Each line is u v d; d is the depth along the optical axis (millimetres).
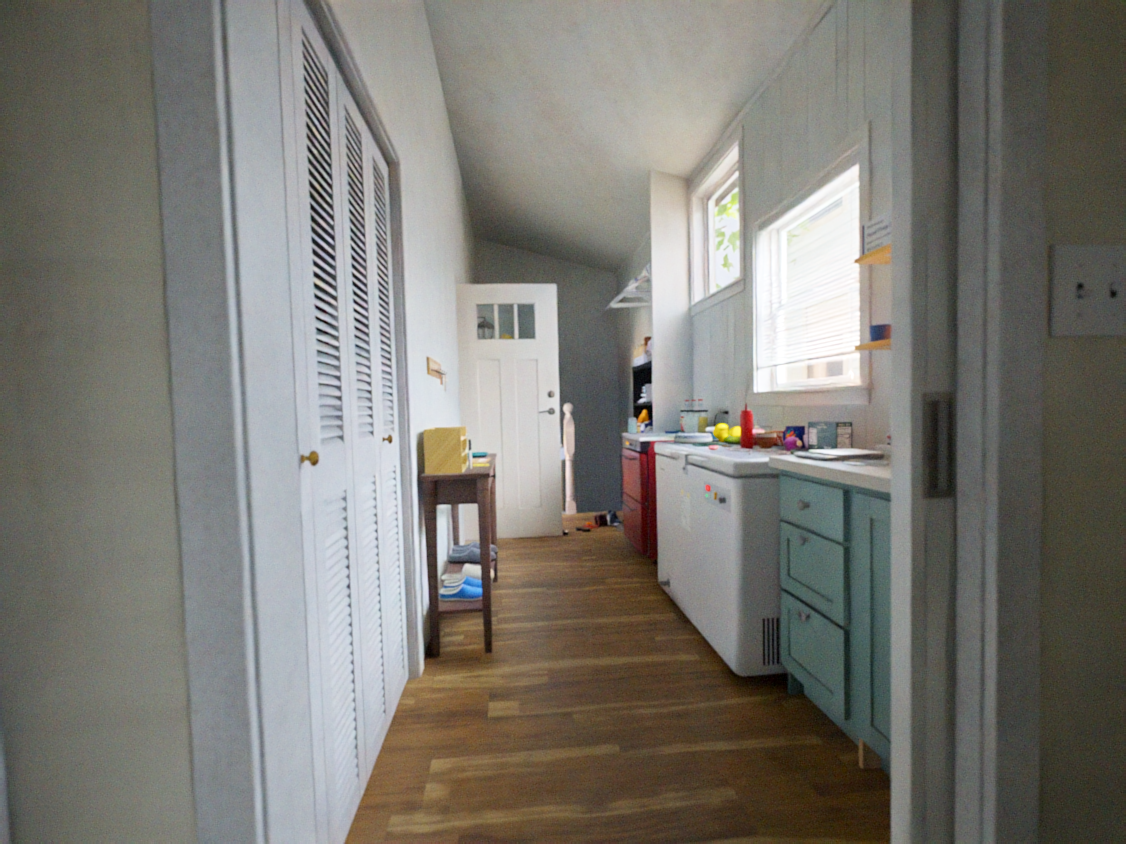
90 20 513
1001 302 601
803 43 2439
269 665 572
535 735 1652
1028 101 594
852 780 1420
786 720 1695
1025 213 599
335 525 1277
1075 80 616
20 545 525
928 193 648
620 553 3666
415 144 2383
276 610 593
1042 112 596
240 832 542
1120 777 659
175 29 506
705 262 3949
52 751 536
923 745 677
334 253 1310
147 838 548
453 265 3919
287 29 1054
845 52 2145
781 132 2659
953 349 660
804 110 2448
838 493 1472
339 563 1300
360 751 1387
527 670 2064
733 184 4173
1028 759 627
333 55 1329
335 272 1315
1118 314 627
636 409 4786
